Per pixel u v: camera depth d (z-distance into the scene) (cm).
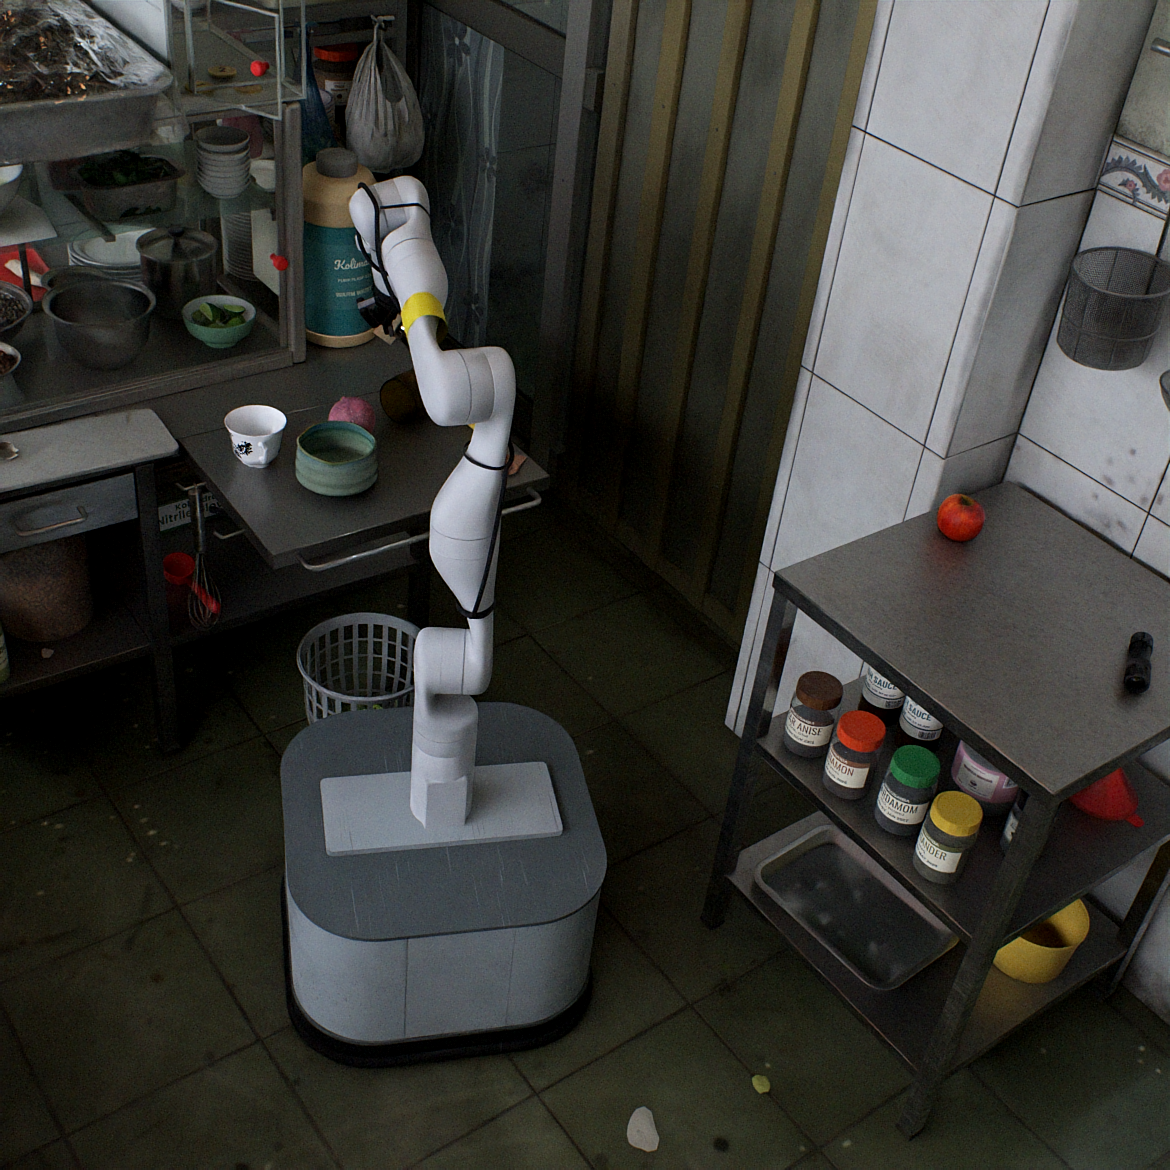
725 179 269.8
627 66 281.2
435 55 345.2
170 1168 202.6
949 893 198.9
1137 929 230.8
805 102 248.0
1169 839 214.0
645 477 319.0
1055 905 199.1
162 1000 224.0
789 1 244.2
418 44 349.1
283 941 232.6
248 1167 203.9
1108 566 212.3
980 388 214.9
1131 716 185.6
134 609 255.0
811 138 249.4
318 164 241.1
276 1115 210.7
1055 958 221.7
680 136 276.4
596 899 214.6
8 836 246.5
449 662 198.3
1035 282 208.2
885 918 233.4
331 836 212.9
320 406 240.3
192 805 256.3
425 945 203.7
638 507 324.6
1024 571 209.0
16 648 243.9
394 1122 211.7
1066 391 218.8
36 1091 209.8
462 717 206.1
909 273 214.3
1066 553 213.9
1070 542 216.3
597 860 215.8
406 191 190.8
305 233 244.9
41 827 248.8
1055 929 232.7
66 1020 219.5
